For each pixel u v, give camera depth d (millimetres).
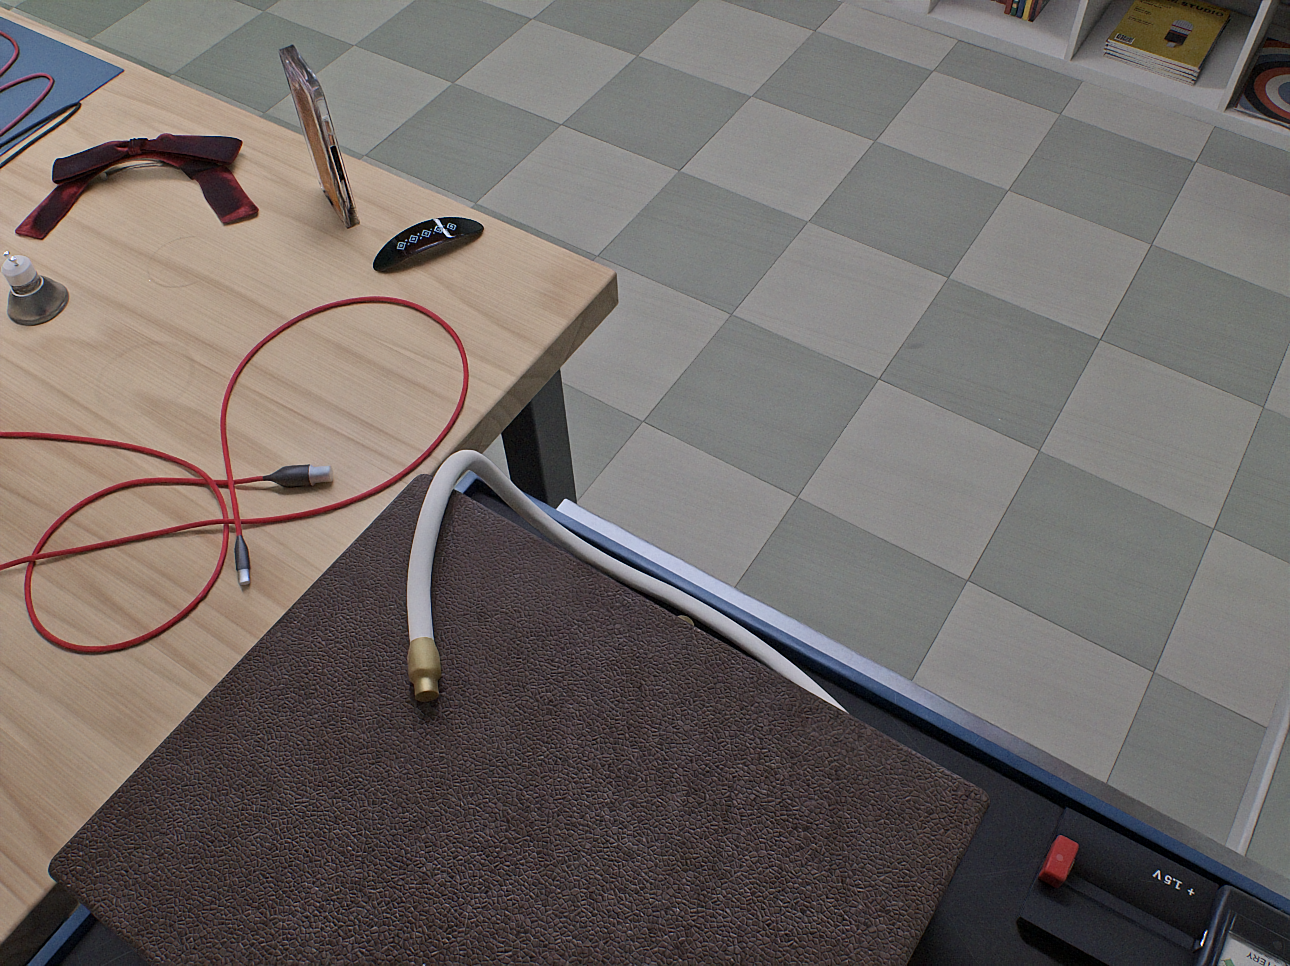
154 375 878
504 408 870
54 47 1147
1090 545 1829
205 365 883
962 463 1931
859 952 461
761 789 502
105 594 763
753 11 2744
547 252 948
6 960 639
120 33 2766
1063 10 2664
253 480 807
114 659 734
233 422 849
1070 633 1737
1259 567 1797
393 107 2550
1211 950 572
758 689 531
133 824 498
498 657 544
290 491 810
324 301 921
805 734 517
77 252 964
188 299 927
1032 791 648
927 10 2651
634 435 1982
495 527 587
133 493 812
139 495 811
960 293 2167
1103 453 1937
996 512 1871
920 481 1911
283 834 495
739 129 2474
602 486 1919
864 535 1850
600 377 2062
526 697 531
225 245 964
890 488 1904
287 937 469
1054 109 2497
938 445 1955
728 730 519
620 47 2667
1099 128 2455
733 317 2142
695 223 2298
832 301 2161
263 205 993
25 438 845
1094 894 605
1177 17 2564
